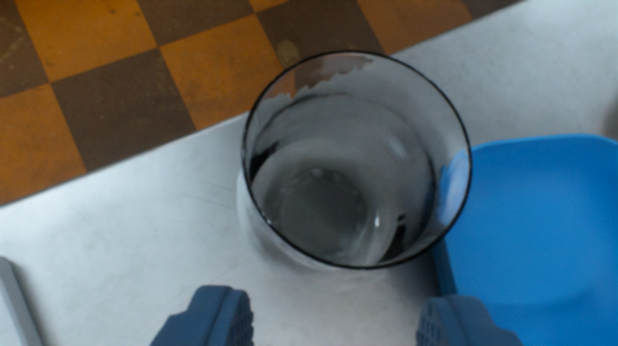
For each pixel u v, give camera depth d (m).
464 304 0.101
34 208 0.249
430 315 0.106
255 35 1.502
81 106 1.397
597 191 0.255
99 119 1.391
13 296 0.225
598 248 0.255
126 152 1.372
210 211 0.255
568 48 0.298
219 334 0.093
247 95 1.447
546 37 0.299
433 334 0.102
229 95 1.443
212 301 0.102
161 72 1.445
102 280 0.242
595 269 0.254
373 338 0.244
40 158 1.349
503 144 0.229
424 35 1.547
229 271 0.248
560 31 0.301
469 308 0.100
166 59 1.457
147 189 0.255
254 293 0.246
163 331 0.093
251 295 0.245
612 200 0.250
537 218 0.262
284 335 0.241
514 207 0.262
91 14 1.475
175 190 0.256
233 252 0.250
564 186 0.262
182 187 0.257
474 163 0.246
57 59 1.429
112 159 1.363
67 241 0.245
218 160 0.263
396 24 1.552
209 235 0.252
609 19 0.305
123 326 0.237
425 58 0.289
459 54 0.292
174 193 0.256
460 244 0.254
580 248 0.257
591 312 0.248
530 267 0.255
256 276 0.248
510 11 0.302
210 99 1.434
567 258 0.257
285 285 0.248
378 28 1.543
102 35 1.460
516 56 0.294
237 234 0.253
